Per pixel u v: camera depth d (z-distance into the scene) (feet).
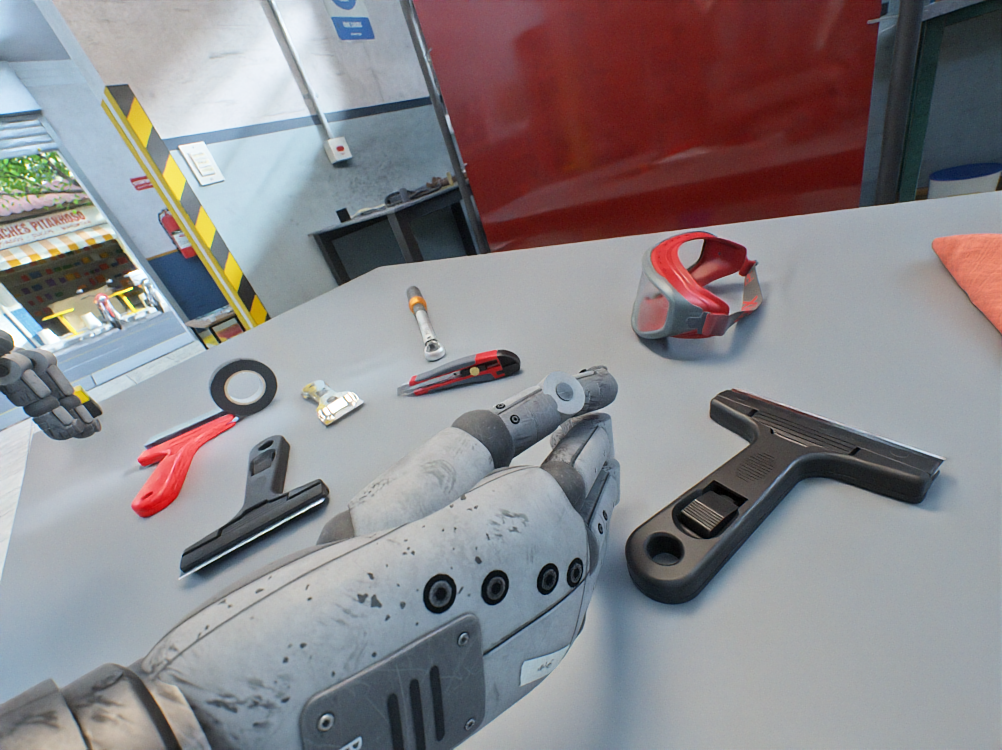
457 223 6.688
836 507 0.616
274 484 1.067
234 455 1.380
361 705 0.262
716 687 0.475
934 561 0.519
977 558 0.508
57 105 13.244
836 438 0.669
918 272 1.103
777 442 0.693
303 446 1.289
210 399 1.992
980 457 0.616
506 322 1.700
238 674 0.244
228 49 4.272
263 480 1.087
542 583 0.353
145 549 1.059
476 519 0.343
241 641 0.254
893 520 0.576
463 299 2.187
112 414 2.288
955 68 5.286
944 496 0.583
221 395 1.562
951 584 0.493
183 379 2.498
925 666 0.438
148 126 3.839
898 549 0.543
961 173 4.825
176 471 1.309
